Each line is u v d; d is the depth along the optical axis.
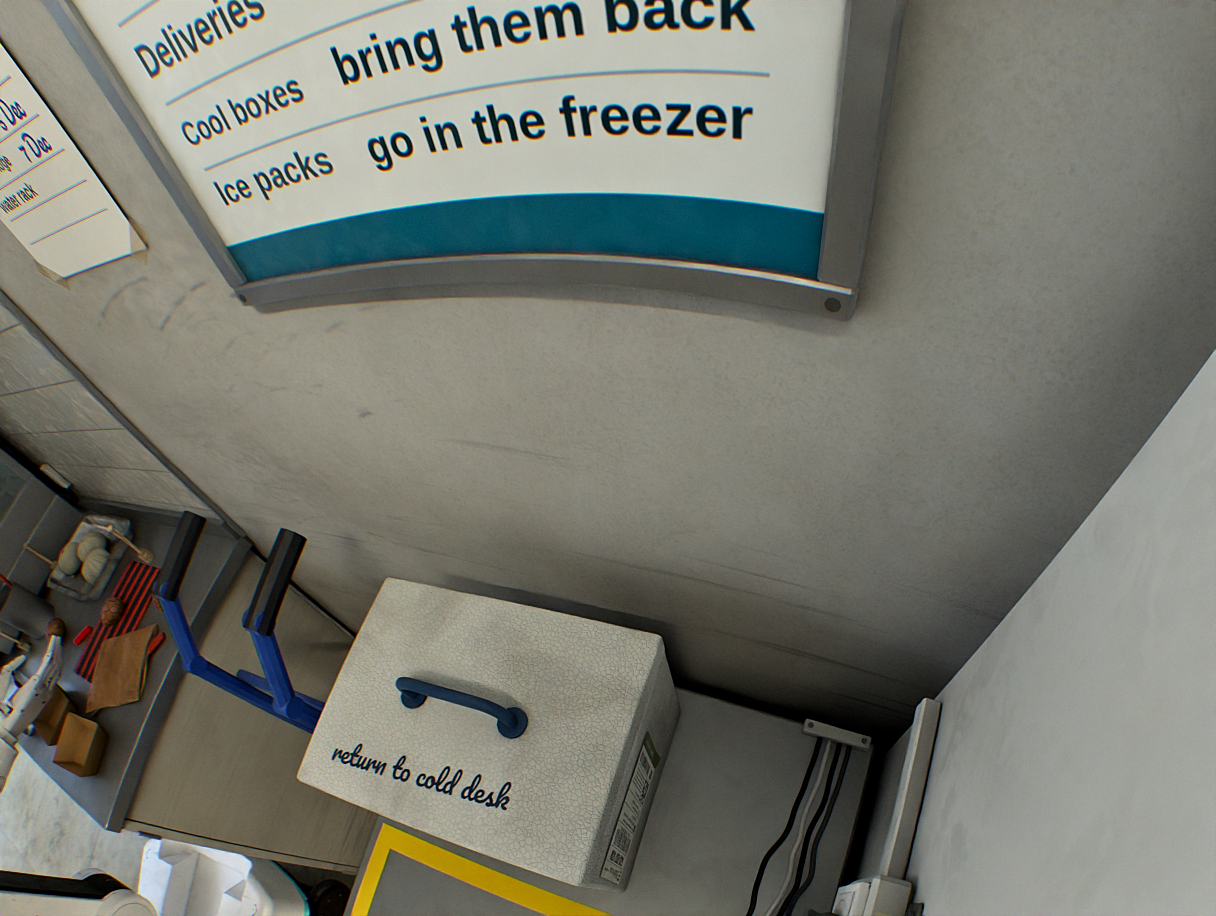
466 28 0.111
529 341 0.289
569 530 0.488
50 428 0.458
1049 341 0.205
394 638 0.460
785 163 0.161
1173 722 0.145
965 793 0.327
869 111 0.130
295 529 0.640
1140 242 0.146
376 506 0.530
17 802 1.399
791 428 0.311
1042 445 0.261
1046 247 0.166
